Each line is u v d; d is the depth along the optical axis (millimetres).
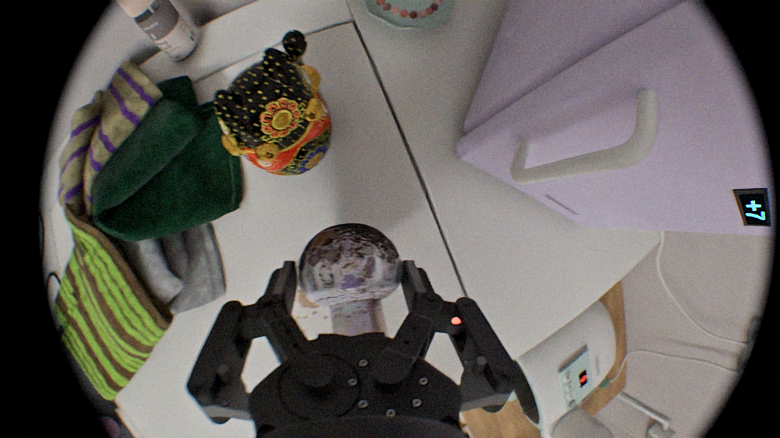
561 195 217
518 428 421
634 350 449
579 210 230
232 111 118
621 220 200
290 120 146
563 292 288
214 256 210
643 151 73
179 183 186
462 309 139
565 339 345
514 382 96
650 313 417
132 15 100
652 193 134
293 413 77
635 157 75
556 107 115
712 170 78
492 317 269
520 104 141
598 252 299
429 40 252
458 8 259
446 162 256
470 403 97
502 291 270
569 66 113
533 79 139
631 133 100
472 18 262
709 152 72
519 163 157
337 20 233
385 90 246
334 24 233
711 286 262
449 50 257
